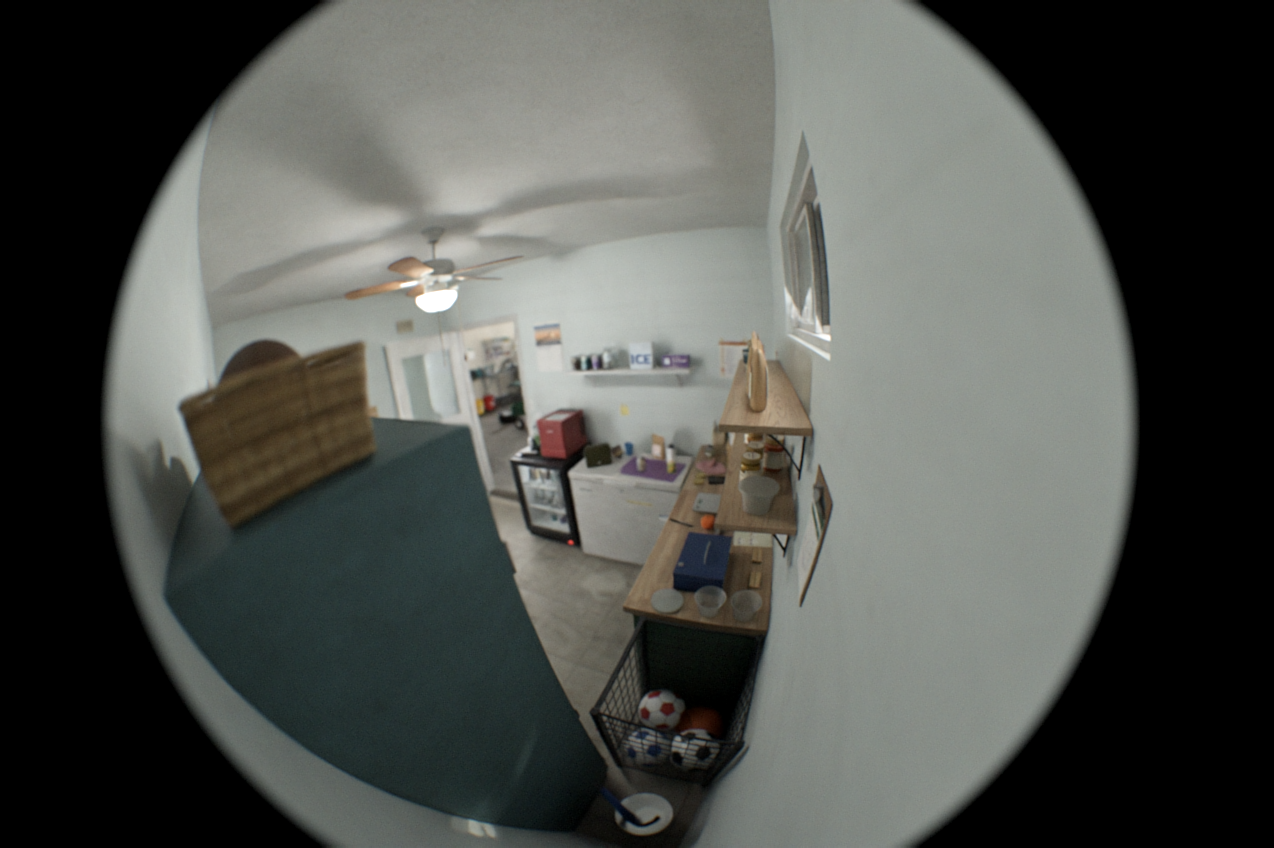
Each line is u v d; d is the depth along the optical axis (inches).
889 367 10.43
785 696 16.80
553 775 20.63
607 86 20.35
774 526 32.47
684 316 92.62
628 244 91.30
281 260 33.39
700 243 83.38
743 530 33.71
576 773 25.36
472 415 144.23
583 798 26.82
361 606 9.13
